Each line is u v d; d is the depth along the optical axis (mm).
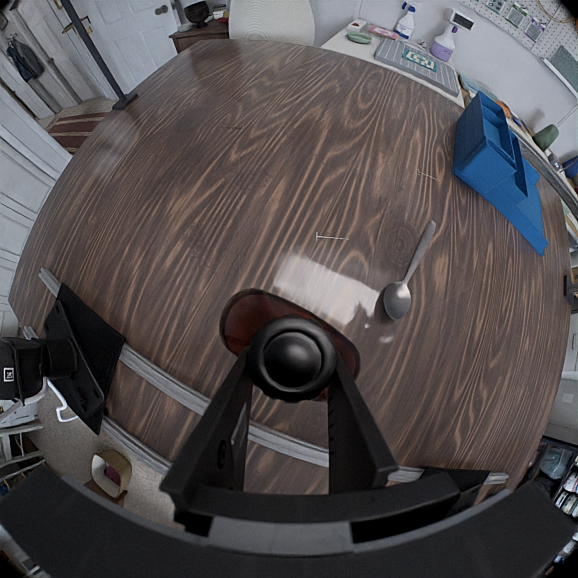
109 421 248
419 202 320
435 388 266
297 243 306
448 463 237
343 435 57
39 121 1738
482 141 234
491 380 262
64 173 353
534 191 334
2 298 858
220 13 597
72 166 356
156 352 279
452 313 286
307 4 375
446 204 320
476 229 312
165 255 305
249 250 305
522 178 262
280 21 426
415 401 263
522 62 273
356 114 358
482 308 286
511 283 293
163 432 257
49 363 189
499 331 278
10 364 105
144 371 258
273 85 378
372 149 339
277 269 300
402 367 273
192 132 352
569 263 301
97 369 247
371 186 324
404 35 499
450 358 273
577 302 871
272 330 77
